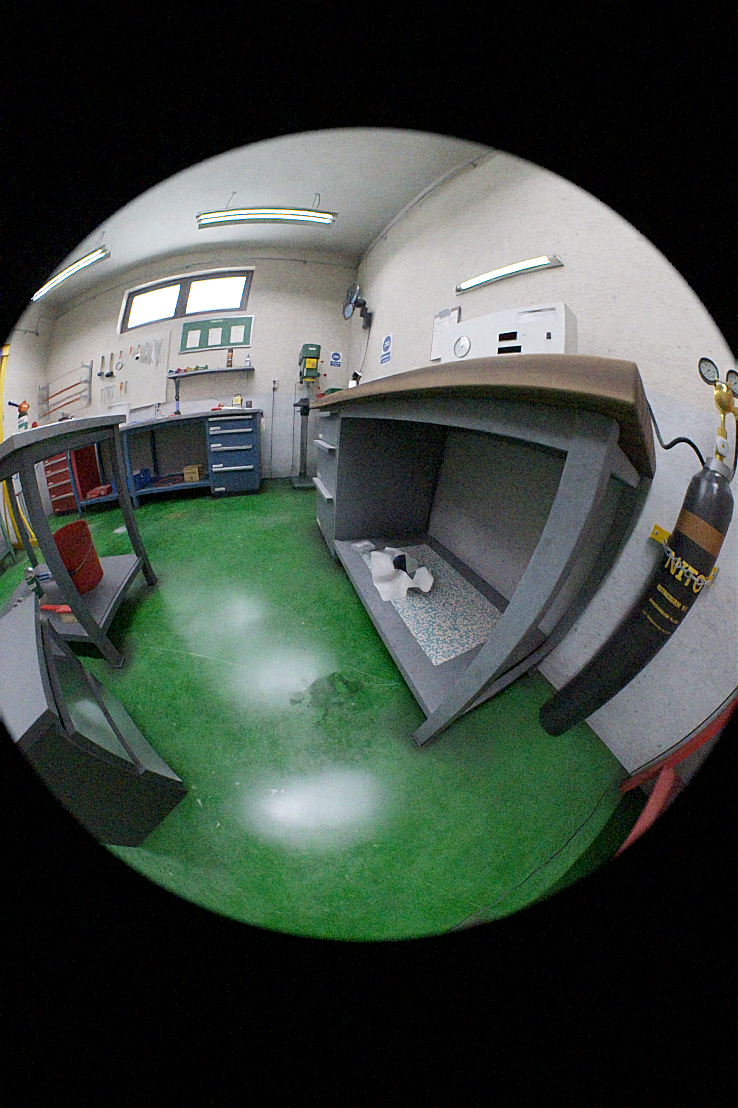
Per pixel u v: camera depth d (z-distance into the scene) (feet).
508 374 0.587
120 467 2.083
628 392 0.258
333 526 3.834
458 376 0.800
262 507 6.334
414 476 3.874
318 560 4.304
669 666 0.697
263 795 1.032
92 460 5.110
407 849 0.681
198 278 3.994
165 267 2.739
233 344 6.074
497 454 2.858
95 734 0.364
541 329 1.284
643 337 0.580
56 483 3.731
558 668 2.034
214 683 1.916
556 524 0.661
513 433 0.796
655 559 1.064
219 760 1.205
